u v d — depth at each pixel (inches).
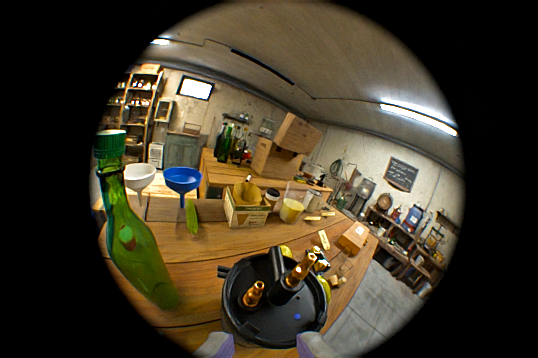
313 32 22.70
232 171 29.12
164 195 26.19
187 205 14.10
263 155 32.56
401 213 64.14
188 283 6.79
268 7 13.64
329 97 72.95
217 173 24.69
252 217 16.49
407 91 25.02
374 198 89.24
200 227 13.31
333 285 10.94
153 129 64.28
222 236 13.65
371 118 69.83
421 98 21.44
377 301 30.77
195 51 39.62
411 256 44.08
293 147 30.15
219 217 16.56
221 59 52.48
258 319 2.65
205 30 23.01
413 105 28.97
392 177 76.84
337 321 24.15
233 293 3.32
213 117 93.36
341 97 65.18
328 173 128.57
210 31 24.51
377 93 40.86
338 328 21.33
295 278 3.01
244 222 16.16
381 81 31.27
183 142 75.39
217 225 14.97
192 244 10.62
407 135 55.40
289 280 3.17
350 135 108.79
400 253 47.62
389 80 27.41
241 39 32.95
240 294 3.06
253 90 95.71
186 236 11.09
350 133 108.69
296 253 15.16
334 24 15.69
